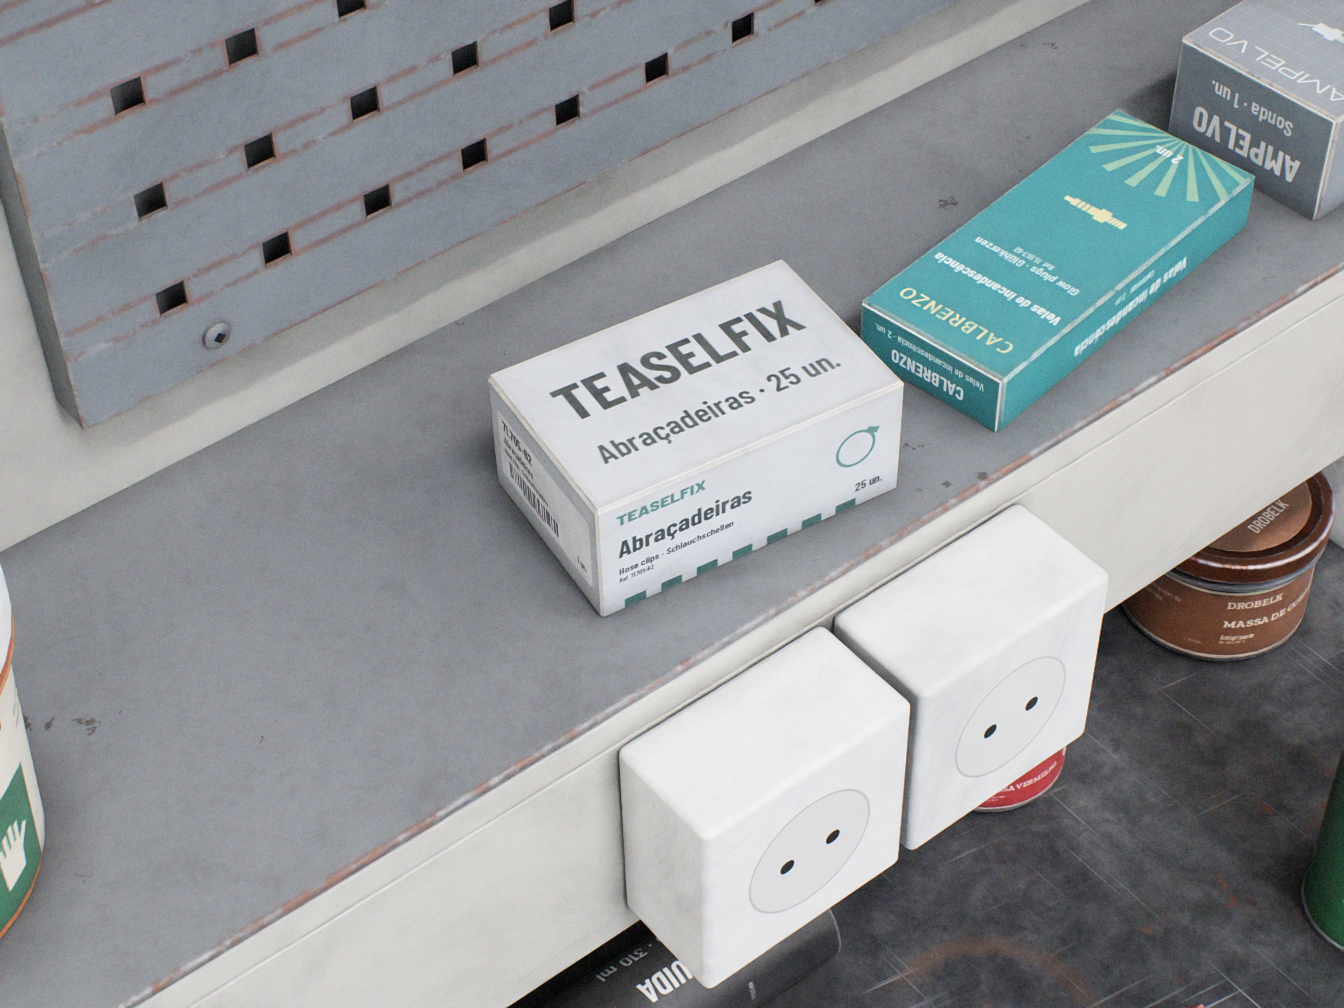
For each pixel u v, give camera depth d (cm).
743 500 75.2
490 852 72.9
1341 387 92.5
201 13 68.4
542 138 80.2
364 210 76.9
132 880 68.6
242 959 68.1
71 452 77.6
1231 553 110.7
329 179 75.2
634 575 74.7
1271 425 90.4
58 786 71.1
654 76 85.0
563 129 80.6
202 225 73.0
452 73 75.9
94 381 73.8
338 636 75.0
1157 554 90.5
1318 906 103.5
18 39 65.0
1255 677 114.7
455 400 82.6
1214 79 88.6
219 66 69.9
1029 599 77.9
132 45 67.5
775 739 74.0
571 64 79.1
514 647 74.5
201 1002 67.8
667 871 75.2
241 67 70.4
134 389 75.0
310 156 74.1
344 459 80.6
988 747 80.0
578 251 87.7
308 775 71.2
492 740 71.9
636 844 76.3
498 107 78.1
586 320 85.4
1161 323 84.6
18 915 67.8
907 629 77.1
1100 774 110.8
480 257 84.6
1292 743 111.8
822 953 101.0
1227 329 84.2
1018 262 83.4
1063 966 103.5
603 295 86.3
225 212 73.2
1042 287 82.4
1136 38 96.9
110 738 72.3
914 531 78.1
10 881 66.2
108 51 67.1
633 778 73.9
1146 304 84.8
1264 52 88.1
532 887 75.6
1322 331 88.7
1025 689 79.3
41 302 71.7
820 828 75.7
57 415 76.3
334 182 75.4
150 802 70.6
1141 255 83.5
